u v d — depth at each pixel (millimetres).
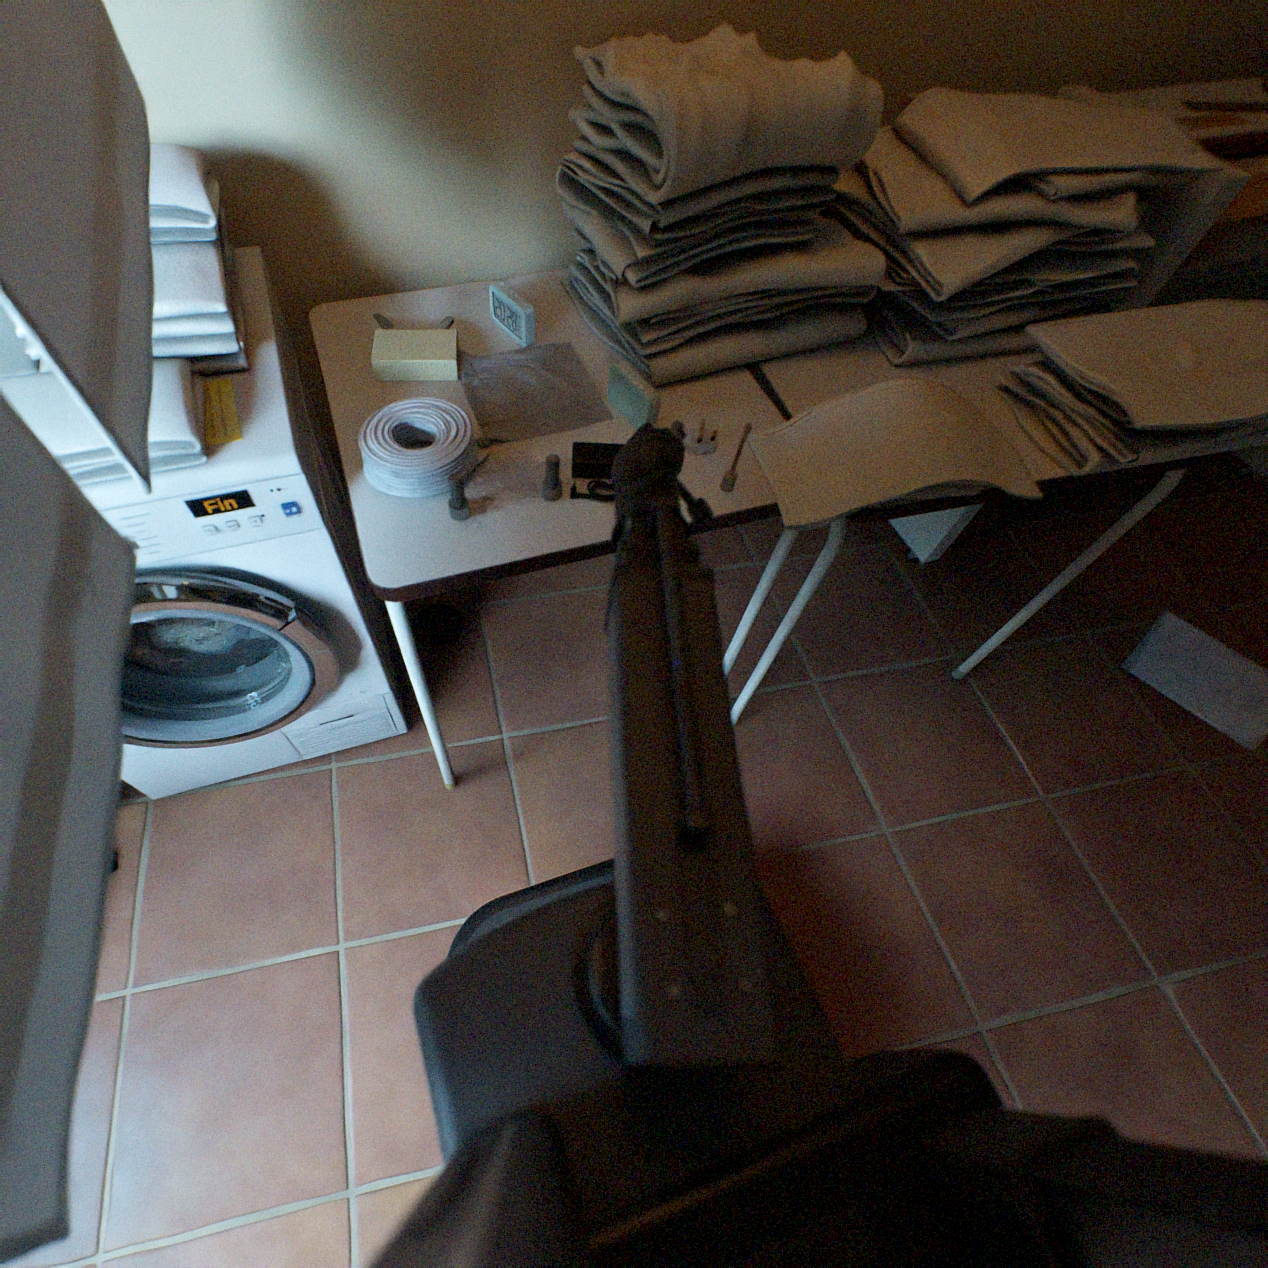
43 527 477
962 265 962
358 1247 1062
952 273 962
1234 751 1583
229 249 997
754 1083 512
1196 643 1743
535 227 1183
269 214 1042
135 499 765
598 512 904
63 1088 431
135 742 1127
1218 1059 1239
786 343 1069
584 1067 515
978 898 1382
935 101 1012
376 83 949
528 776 1496
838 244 1009
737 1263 448
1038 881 1404
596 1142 490
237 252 1021
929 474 879
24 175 497
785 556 1080
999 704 1633
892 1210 466
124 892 1338
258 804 1443
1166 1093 1207
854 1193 470
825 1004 1268
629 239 965
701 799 437
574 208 1022
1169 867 1429
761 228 960
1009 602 1804
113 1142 1126
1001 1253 414
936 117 1001
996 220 952
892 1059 581
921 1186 474
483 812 1448
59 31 576
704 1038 389
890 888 1388
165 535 826
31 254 494
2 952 390
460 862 1390
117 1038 1204
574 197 1020
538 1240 163
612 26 978
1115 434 930
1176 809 1500
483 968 550
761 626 1737
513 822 1439
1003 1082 1209
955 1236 459
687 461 963
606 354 1095
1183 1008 1283
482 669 1642
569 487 928
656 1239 454
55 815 451
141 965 1269
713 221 906
